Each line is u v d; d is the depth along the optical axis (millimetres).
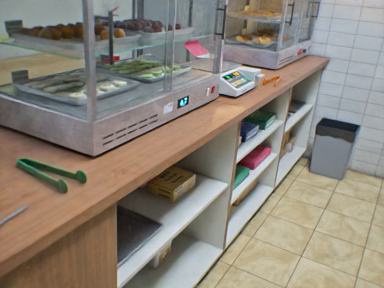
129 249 1409
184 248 2073
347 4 2942
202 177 1963
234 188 2142
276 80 2274
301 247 2306
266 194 2659
